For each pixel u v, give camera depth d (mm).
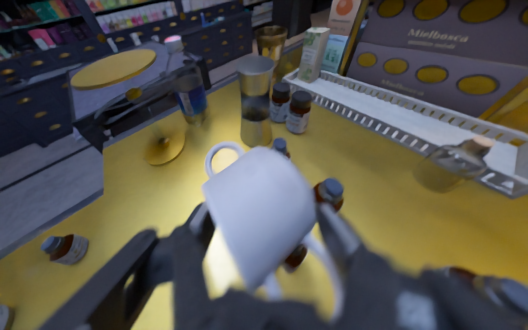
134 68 222
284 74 536
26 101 1661
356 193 244
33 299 279
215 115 430
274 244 95
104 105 538
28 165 1757
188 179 301
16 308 273
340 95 409
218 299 53
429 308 53
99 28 1923
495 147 260
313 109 395
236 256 89
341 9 390
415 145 276
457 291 52
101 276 61
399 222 212
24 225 1265
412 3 301
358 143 308
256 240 93
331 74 447
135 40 2014
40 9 1656
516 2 226
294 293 179
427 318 53
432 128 302
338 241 79
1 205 1429
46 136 1911
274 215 99
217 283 193
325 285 180
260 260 92
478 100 288
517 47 239
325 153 302
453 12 270
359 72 424
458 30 274
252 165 122
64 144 1939
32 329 253
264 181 110
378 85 402
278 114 357
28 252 335
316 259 197
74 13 1811
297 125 326
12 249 343
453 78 300
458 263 179
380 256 63
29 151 1932
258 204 102
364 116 323
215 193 112
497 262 175
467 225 201
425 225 206
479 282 131
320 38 384
